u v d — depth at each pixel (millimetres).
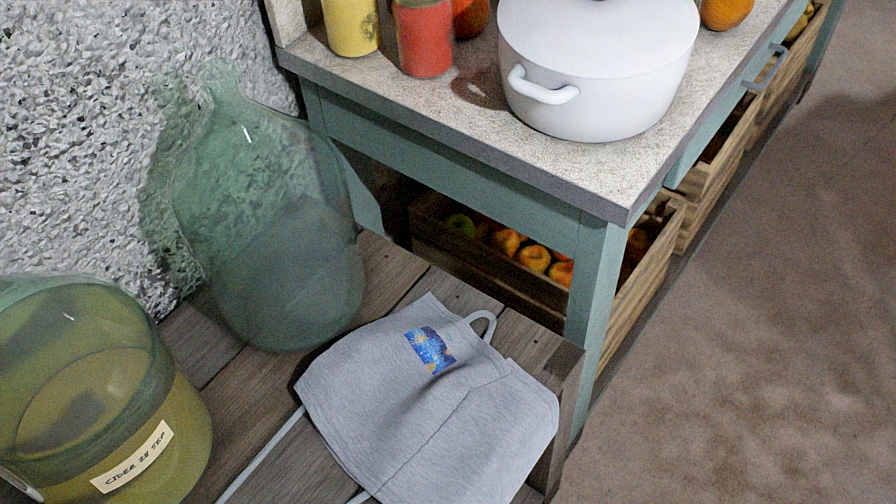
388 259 1224
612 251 1035
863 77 2276
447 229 1481
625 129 918
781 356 1703
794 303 1789
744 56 1030
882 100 2209
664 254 1546
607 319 1237
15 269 939
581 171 912
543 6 902
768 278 1838
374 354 1090
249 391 1087
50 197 933
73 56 876
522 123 971
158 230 1109
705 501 1509
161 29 959
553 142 946
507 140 953
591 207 908
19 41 814
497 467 986
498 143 950
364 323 1149
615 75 842
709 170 1541
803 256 1873
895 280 1815
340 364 1063
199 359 1125
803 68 2049
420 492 967
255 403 1074
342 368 1061
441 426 1020
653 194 1089
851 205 1967
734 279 1841
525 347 1108
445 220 1562
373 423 1040
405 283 1193
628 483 1540
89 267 1035
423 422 1021
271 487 995
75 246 998
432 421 1023
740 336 1741
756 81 1792
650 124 937
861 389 1642
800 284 1822
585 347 1190
